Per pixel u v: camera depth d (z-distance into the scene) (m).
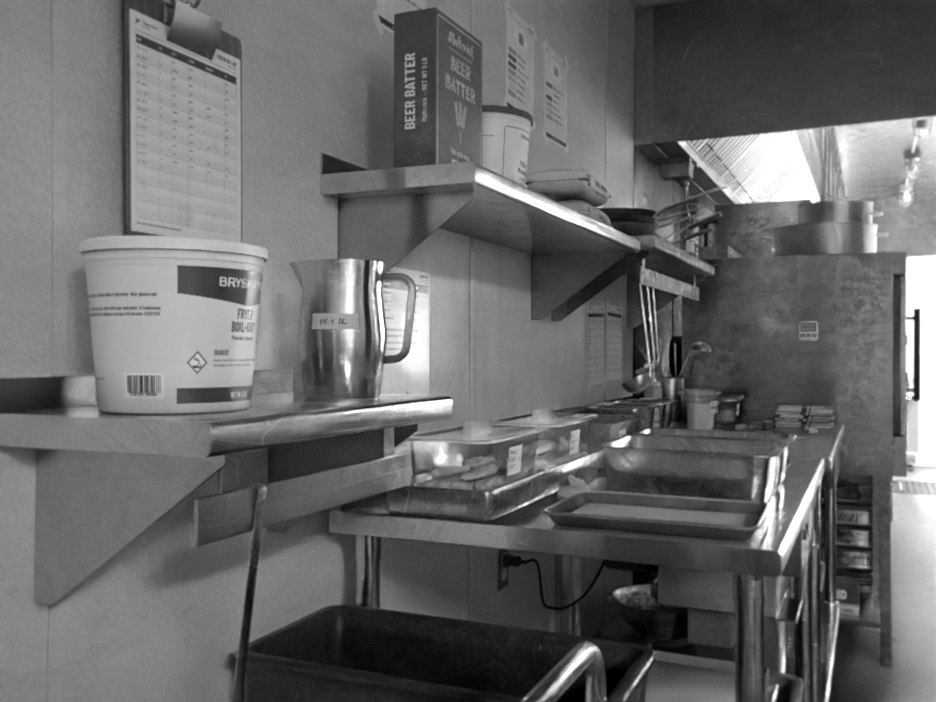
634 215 2.674
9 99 1.033
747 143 4.606
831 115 3.416
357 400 1.266
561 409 2.722
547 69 2.724
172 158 1.223
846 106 3.396
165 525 1.256
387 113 1.827
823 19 3.431
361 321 1.301
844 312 3.526
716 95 3.584
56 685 1.092
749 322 3.667
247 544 1.420
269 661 1.263
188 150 1.251
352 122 1.704
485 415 2.294
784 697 2.292
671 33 3.657
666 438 1.871
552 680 0.885
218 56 1.310
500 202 1.678
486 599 2.301
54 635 1.088
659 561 1.337
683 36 3.638
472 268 2.212
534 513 1.542
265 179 1.460
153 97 1.192
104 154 1.157
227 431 0.912
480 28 2.261
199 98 1.273
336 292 1.296
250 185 1.425
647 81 3.695
